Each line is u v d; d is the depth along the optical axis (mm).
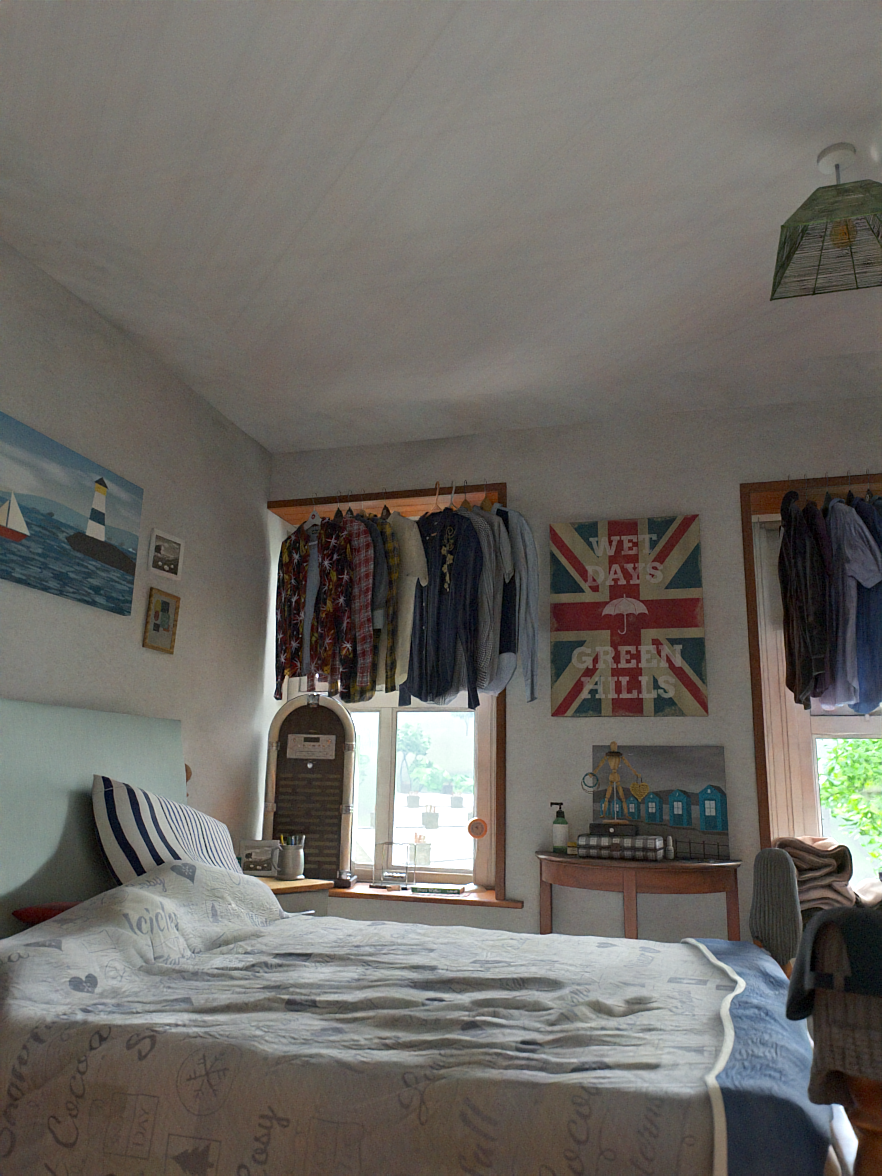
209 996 1720
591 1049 1430
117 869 2285
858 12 1735
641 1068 1351
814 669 2946
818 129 2043
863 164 2153
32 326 2599
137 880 2178
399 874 3655
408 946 2314
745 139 2079
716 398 3442
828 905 3003
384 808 3870
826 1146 1144
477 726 3837
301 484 4007
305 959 2114
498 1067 1335
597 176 2216
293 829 3694
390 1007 1666
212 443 3569
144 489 3106
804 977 1156
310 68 1901
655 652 3348
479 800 3756
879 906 3118
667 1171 1156
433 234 2465
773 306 2792
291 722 3794
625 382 3336
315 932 2474
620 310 2836
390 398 3522
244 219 2418
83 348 2818
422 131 2077
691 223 2392
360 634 3621
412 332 3003
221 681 3560
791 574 3292
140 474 3086
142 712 3040
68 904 2088
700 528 3435
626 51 1839
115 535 2889
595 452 3629
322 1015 1610
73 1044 1467
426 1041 1446
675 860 3028
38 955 1693
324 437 3910
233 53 1866
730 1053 1388
